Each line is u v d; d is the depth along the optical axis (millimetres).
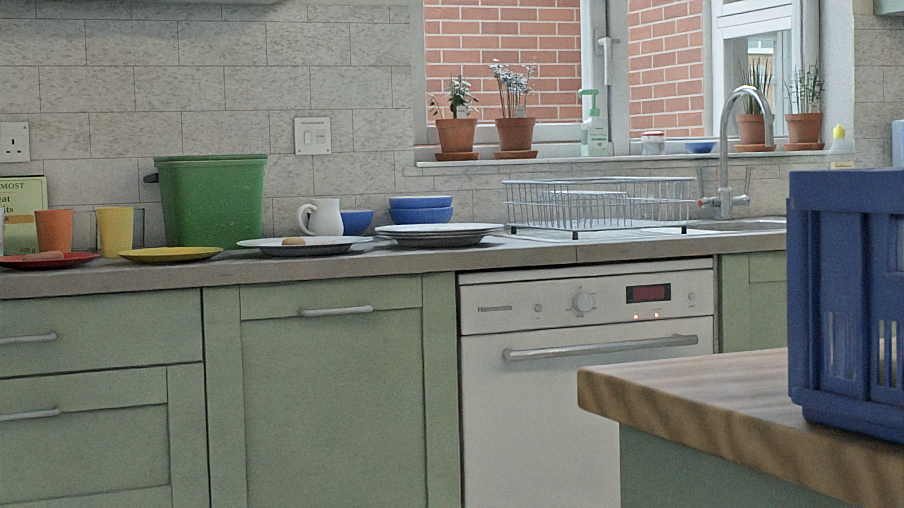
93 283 2370
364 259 2561
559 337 2765
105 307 2400
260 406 2527
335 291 2564
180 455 2466
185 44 2999
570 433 2787
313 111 3121
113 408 2422
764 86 3628
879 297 842
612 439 2827
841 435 868
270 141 3086
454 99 3319
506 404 2727
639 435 1118
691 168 3523
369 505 2622
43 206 2819
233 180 2827
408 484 2651
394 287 2609
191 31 3003
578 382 1170
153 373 2439
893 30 3751
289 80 3095
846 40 3730
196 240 2808
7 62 2857
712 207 3555
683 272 2868
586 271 2783
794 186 900
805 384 906
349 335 2587
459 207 3276
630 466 1134
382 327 2612
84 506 2405
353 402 2597
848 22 3718
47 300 2361
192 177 2789
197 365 2469
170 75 2991
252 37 3057
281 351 2536
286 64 3091
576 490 2800
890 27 3747
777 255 2950
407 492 2651
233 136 3052
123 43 2947
